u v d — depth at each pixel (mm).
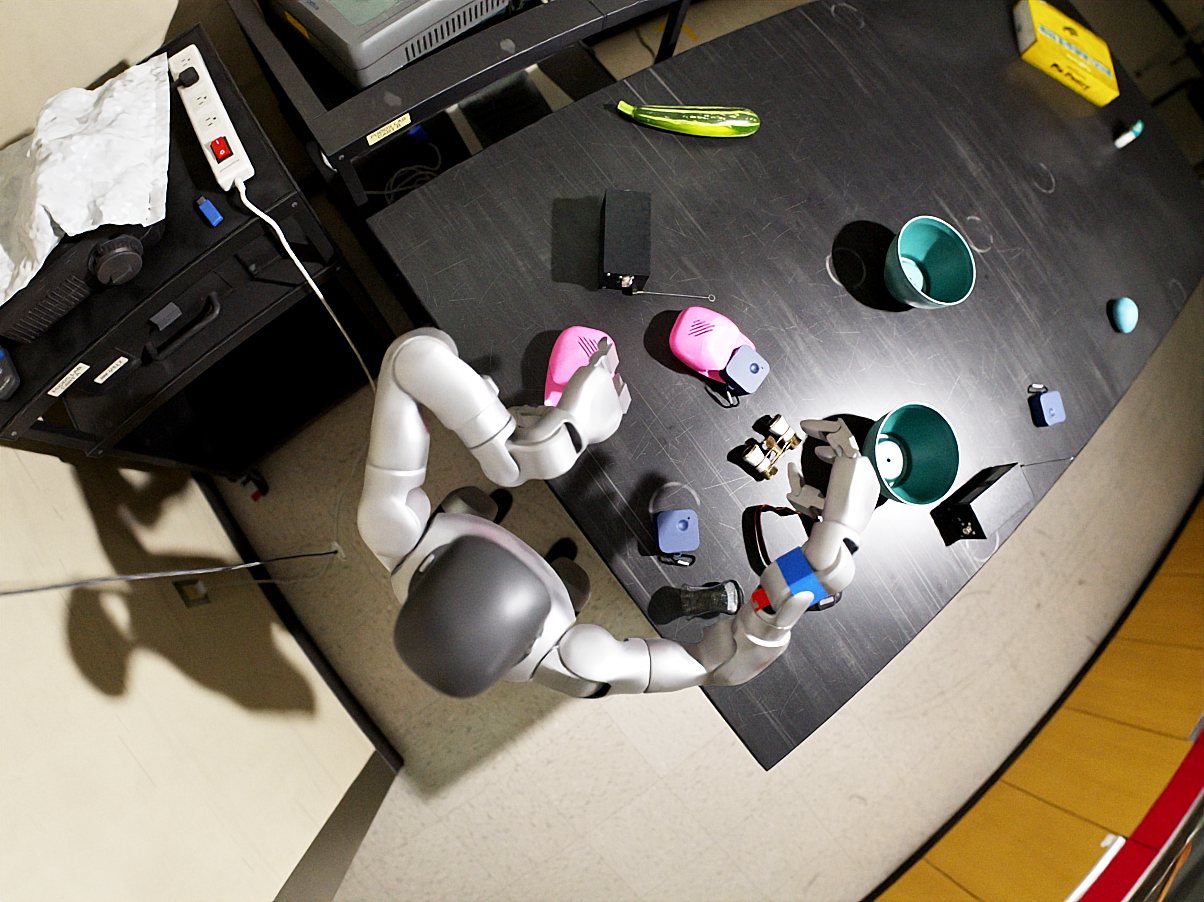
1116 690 1718
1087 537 2087
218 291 937
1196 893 1009
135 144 600
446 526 681
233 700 1090
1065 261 1131
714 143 1028
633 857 1702
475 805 1658
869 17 1137
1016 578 2011
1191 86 2058
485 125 1367
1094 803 1404
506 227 952
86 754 627
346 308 1609
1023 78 1197
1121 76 1291
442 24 858
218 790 856
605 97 1009
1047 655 1999
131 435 1078
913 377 1028
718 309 987
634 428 943
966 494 990
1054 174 1164
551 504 1803
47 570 771
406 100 848
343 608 1676
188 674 1001
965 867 1561
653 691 704
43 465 900
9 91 733
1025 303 1094
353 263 1800
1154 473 2193
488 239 946
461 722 1686
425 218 935
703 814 1751
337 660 1654
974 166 1121
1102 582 2078
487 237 946
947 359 1045
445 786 1653
